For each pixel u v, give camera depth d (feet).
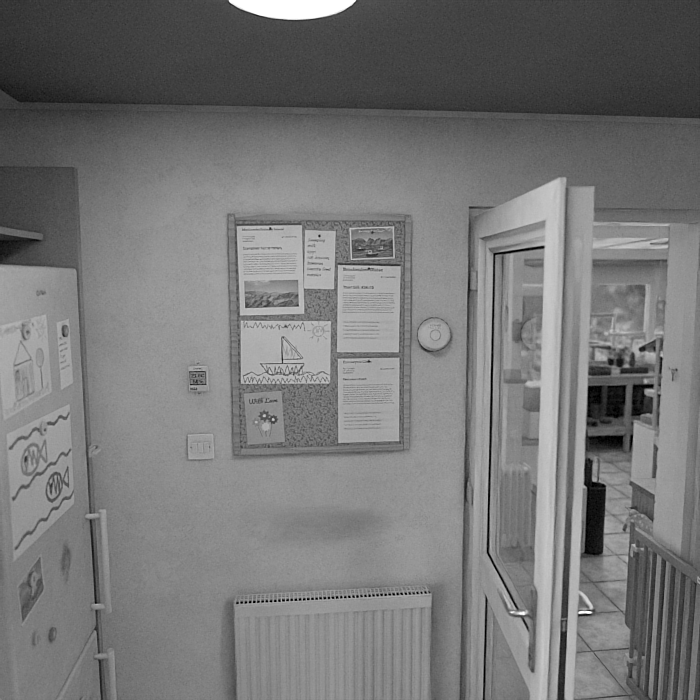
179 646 7.173
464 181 6.908
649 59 5.152
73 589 5.999
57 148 6.439
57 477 5.638
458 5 4.128
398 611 7.054
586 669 9.521
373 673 7.121
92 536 6.640
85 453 6.440
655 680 8.198
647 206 7.155
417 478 7.238
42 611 5.234
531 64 5.287
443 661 7.533
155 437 6.876
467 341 7.185
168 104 6.476
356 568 7.285
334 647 7.031
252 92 6.076
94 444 6.634
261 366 6.867
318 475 7.113
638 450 17.774
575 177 7.031
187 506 6.999
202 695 7.269
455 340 7.100
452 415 7.196
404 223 6.855
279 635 6.951
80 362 6.331
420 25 4.461
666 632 7.941
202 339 6.810
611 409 23.189
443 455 7.239
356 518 7.217
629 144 7.052
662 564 8.019
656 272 22.963
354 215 6.771
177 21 4.367
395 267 6.896
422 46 4.872
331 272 6.830
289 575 7.212
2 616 4.624
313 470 7.101
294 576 7.219
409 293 6.928
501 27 4.496
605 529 14.828
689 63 5.243
